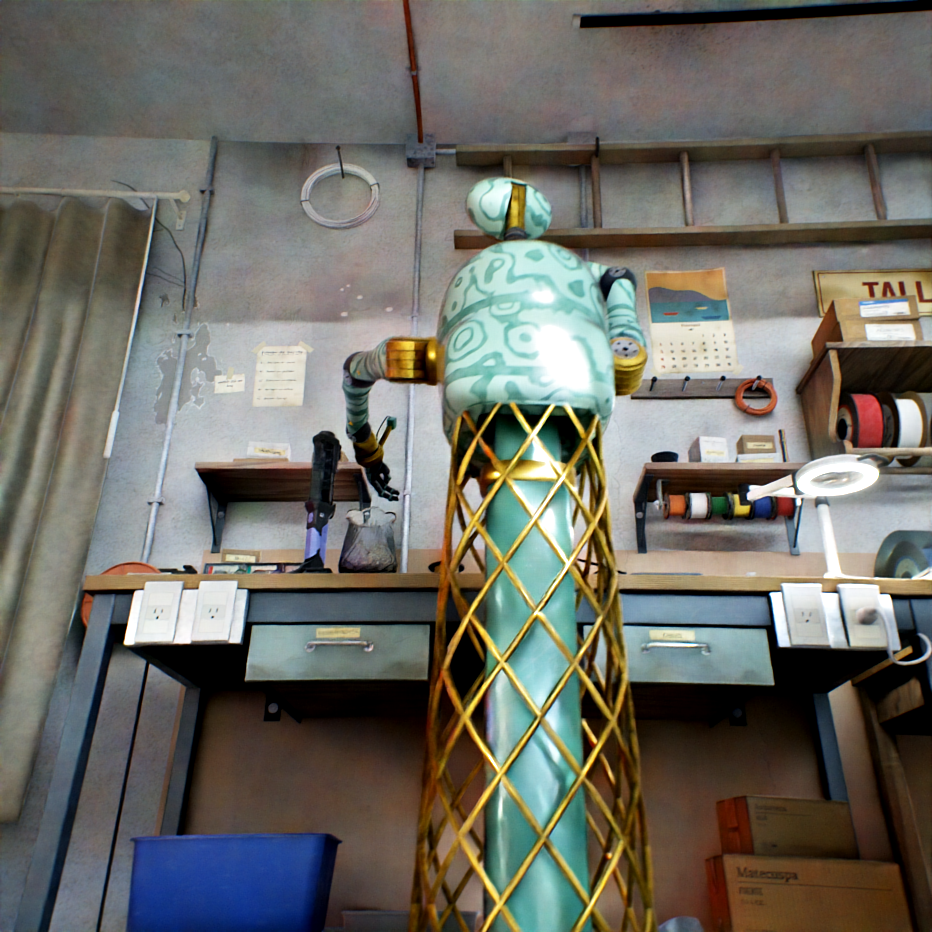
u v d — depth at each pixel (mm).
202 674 2225
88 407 2499
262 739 2220
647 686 1736
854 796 2149
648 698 1840
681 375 2646
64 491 2380
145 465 2546
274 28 2680
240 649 2120
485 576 1179
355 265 2839
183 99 2917
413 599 1699
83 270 2751
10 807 2076
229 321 2753
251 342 2719
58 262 2706
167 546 2440
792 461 2519
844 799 2085
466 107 2913
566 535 1189
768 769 2174
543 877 1008
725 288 2770
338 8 2617
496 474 1213
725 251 2835
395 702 1914
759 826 1697
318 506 1836
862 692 2208
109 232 2743
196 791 2174
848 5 2600
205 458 2553
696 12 2610
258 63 2786
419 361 1494
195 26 2685
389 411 2610
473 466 1390
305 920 1607
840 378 2361
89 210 2832
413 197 2952
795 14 2605
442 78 2817
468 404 1225
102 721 2248
